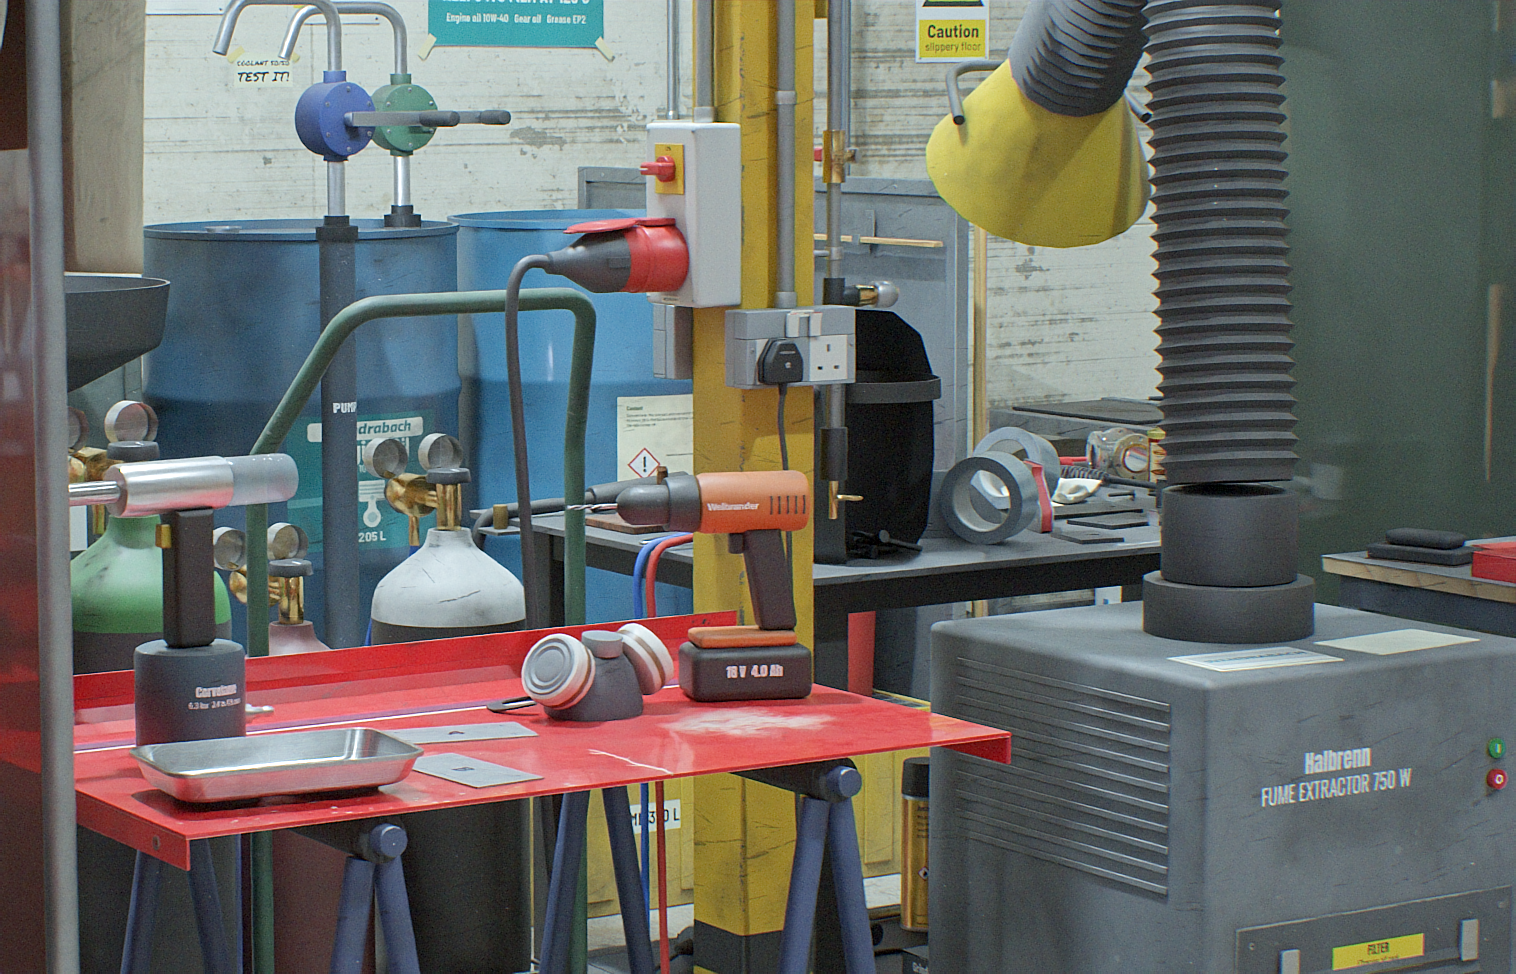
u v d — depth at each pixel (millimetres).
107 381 6177
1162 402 4043
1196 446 3992
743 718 3638
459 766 3398
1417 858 3906
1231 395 3978
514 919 4505
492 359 6639
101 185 3007
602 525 4692
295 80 7201
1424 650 3915
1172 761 3796
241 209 7169
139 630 3684
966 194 4648
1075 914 3952
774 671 3735
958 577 4419
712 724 3607
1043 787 3987
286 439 6253
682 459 6598
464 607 4429
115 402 6188
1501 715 3948
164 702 3442
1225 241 3985
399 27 6539
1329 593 7070
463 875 4462
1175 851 3801
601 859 6158
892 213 6613
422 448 4591
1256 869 3794
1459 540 4290
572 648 3613
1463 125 7613
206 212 7132
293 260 6218
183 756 3325
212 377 6281
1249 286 3977
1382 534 4756
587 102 7538
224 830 3136
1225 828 3767
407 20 7312
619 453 6564
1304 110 8025
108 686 3596
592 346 4324
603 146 7567
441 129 7374
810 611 4086
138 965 3596
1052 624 4121
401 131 6534
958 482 4513
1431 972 3926
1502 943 3977
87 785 3336
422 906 4474
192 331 6297
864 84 7878
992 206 4628
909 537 4467
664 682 3688
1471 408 6807
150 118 7054
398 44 6545
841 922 3514
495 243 6607
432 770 3380
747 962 4088
